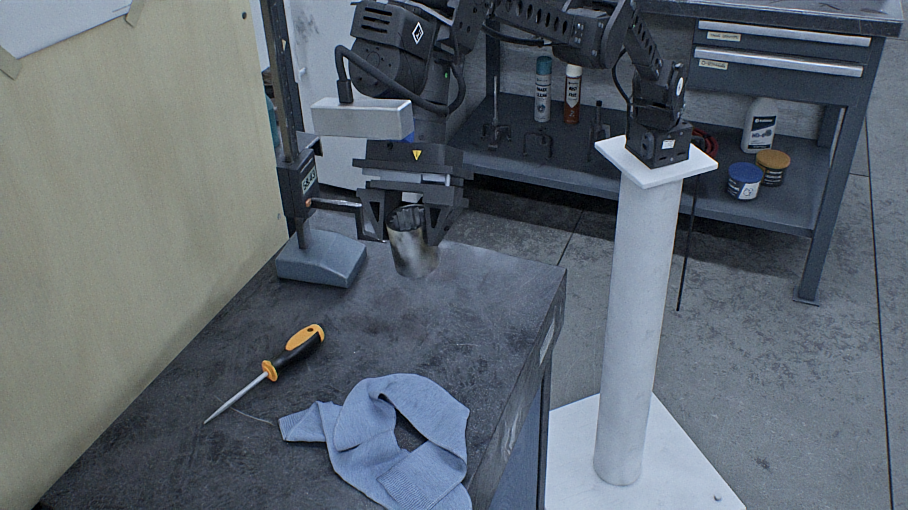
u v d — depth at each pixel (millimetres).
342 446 876
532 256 2740
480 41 3279
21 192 869
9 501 929
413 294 1111
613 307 1678
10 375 899
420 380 966
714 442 2039
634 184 1495
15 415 915
